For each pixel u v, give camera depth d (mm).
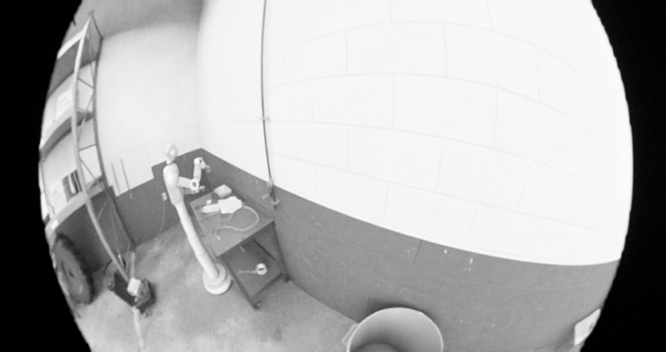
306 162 948
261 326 1098
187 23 1550
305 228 1143
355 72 643
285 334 1069
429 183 600
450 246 596
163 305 801
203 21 1593
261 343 929
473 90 409
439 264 645
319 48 696
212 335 823
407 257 742
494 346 410
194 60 2006
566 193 183
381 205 753
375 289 939
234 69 1180
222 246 1011
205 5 1496
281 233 1387
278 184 1177
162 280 1094
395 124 619
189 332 717
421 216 652
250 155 1321
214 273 1353
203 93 1896
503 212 423
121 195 1101
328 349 963
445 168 548
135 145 1346
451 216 571
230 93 1308
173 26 1328
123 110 992
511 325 345
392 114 614
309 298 1482
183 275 1337
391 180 693
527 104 281
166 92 1713
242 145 1371
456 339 640
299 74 805
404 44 497
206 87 1758
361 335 811
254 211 1445
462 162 502
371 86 626
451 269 610
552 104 194
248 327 1051
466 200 520
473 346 545
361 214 832
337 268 1085
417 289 752
